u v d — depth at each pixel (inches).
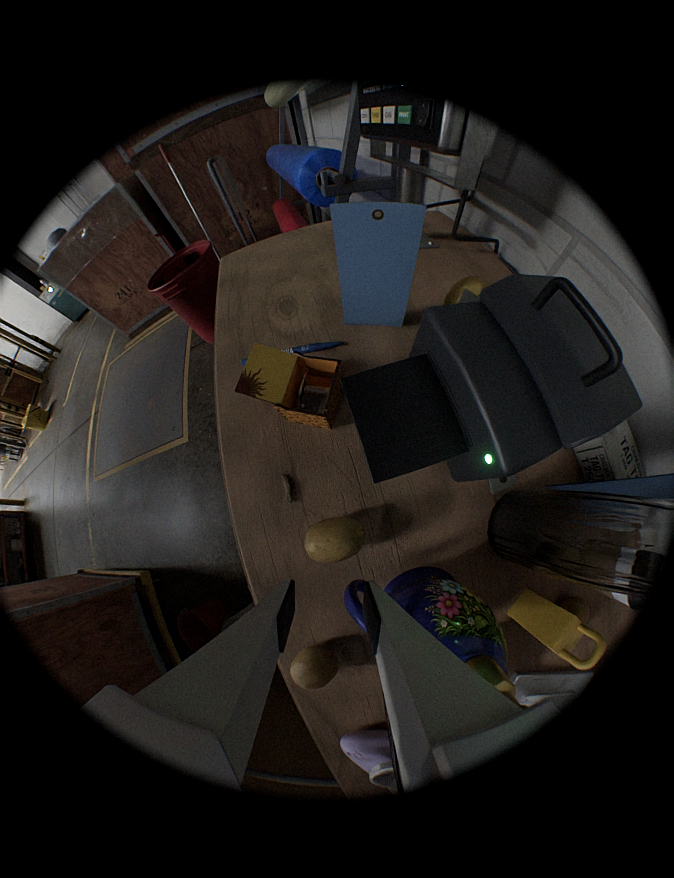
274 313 11.41
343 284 7.74
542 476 6.99
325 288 11.34
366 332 10.07
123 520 51.19
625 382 2.68
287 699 21.90
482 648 2.59
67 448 68.65
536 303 3.66
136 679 19.71
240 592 41.23
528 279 3.98
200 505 47.79
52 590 19.56
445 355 5.52
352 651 6.67
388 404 6.63
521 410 4.34
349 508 8.30
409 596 5.14
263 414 9.85
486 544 6.92
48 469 71.31
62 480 64.58
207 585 42.62
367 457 6.44
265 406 9.93
